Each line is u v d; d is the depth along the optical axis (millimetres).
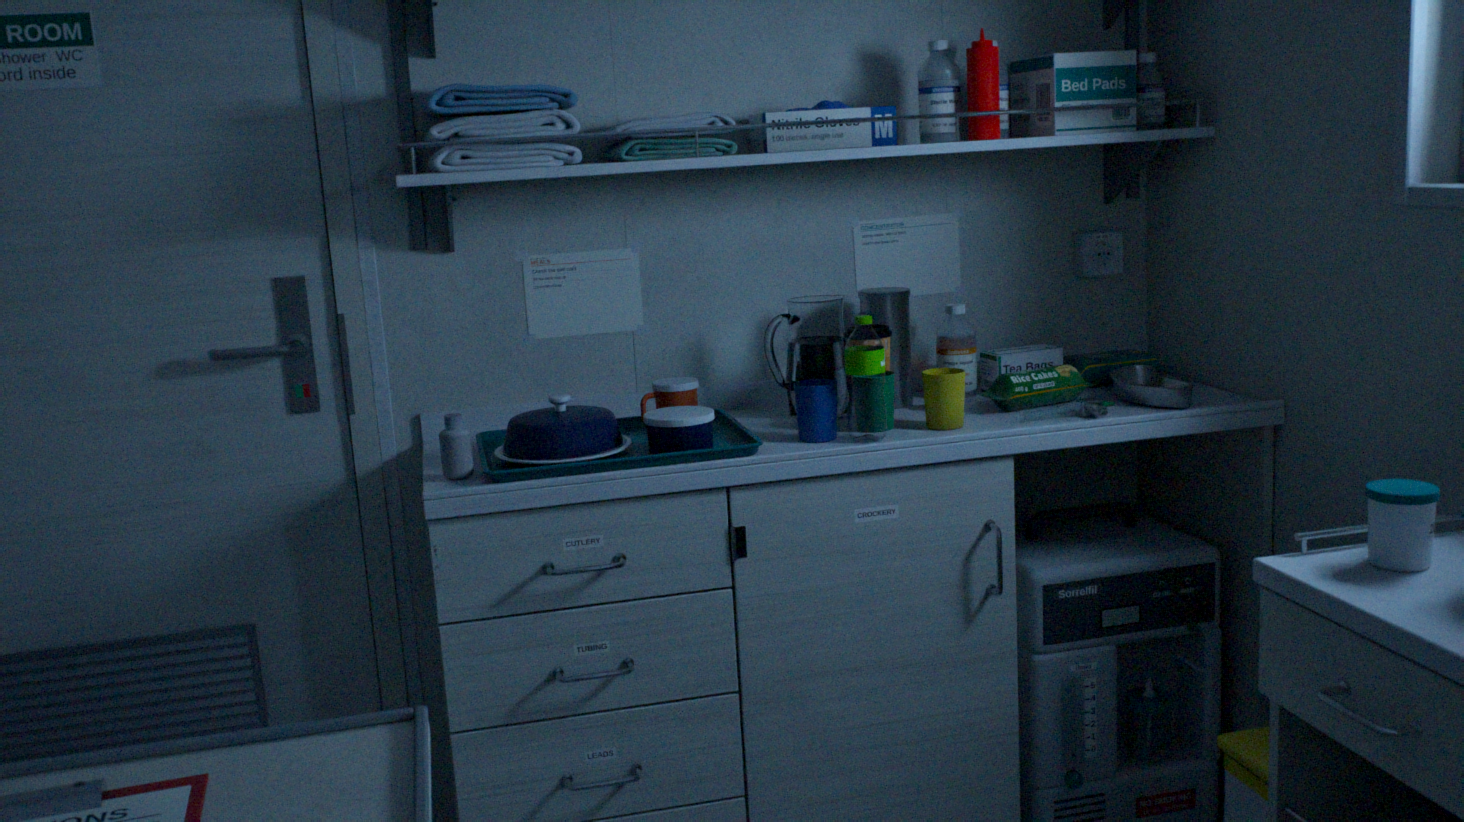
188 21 2221
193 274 2290
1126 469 2748
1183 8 2464
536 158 2177
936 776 2262
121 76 2213
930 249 2572
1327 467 2188
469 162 2154
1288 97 2193
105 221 2245
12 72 2173
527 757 2097
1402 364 1994
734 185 2469
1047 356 2523
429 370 2405
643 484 2051
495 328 2418
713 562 2109
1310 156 2153
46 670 2343
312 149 2297
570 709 2099
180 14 2216
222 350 2265
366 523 2415
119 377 2292
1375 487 1561
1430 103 1934
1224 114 2371
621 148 2213
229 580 2391
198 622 2392
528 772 2102
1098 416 2251
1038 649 2341
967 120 2545
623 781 2095
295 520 2398
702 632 2125
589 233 2425
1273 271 2278
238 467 2361
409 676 2489
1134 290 2683
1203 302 2494
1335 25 2065
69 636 2347
